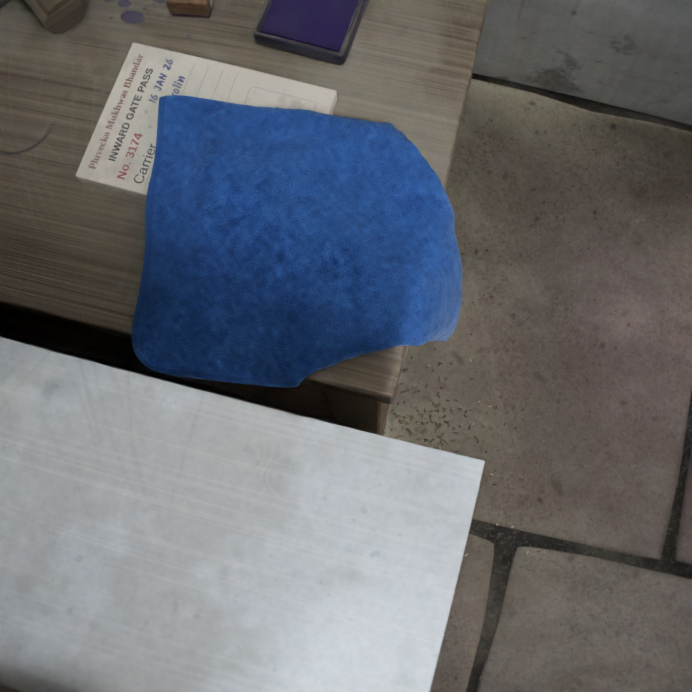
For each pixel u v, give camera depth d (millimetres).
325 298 498
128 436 271
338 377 505
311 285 500
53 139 551
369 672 251
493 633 1056
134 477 268
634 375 1116
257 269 504
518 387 1120
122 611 259
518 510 1084
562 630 1047
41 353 279
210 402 273
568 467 1093
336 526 262
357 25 551
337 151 511
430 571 257
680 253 1151
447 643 1051
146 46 550
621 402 1109
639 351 1123
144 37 565
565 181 1183
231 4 567
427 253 515
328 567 259
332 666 252
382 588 257
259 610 257
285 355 499
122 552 263
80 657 256
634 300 1139
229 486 266
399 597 256
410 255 512
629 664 1033
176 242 514
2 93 561
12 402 276
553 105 1210
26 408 275
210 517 264
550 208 1175
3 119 556
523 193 1181
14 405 275
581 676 1033
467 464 264
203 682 253
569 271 1153
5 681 255
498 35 1113
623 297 1141
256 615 257
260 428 270
